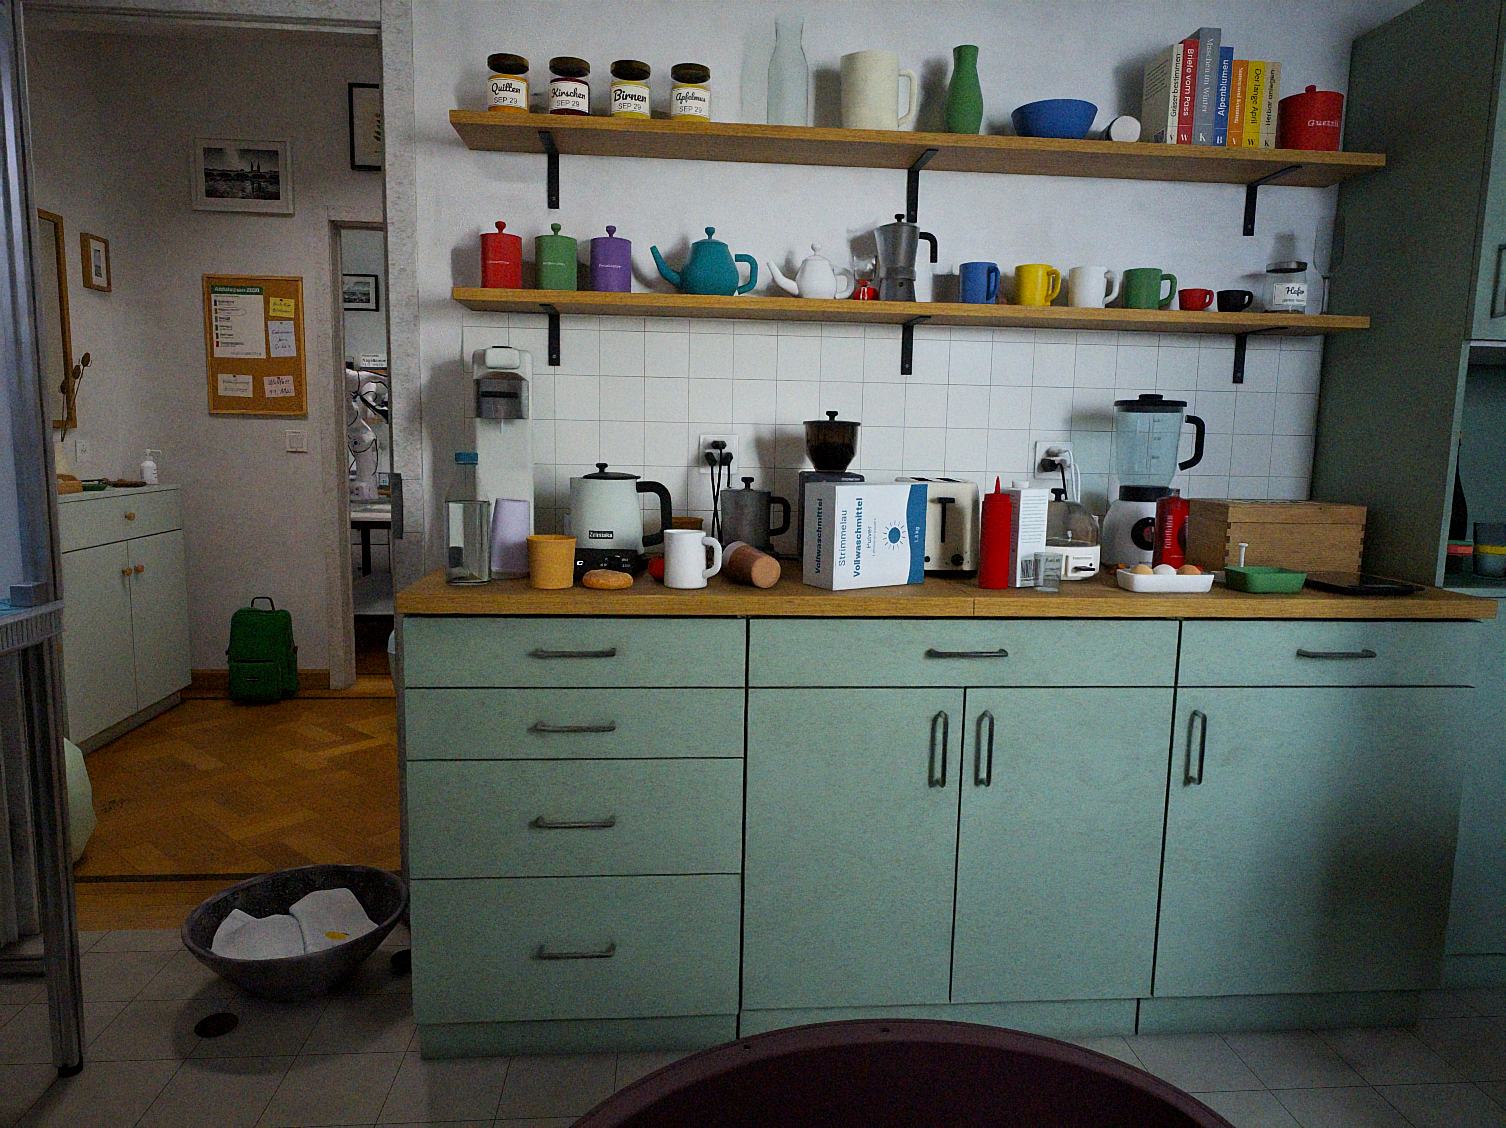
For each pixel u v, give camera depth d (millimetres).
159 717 3975
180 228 4147
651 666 1760
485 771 1759
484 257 2064
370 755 3574
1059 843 1871
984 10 2211
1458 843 2084
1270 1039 1989
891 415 2305
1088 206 2288
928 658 1801
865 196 2242
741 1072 1193
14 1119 1690
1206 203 2310
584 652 1713
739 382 2266
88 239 3947
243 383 4237
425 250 2178
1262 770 1886
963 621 1797
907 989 1884
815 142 2046
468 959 1803
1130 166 2177
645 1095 1132
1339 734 1890
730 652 1768
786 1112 1225
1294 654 1860
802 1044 1232
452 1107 1742
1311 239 2342
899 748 1819
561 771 1771
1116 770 1861
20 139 1610
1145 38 2248
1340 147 2319
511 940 1805
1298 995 2012
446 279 2190
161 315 4186
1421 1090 1842
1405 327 2112
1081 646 1823
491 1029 1876
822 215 2240
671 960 1836
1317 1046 1969
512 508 1851
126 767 3400
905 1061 1250
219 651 4390
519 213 2185
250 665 4133
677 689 1769
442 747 1747
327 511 4336
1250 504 2136
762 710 1788
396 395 2200
